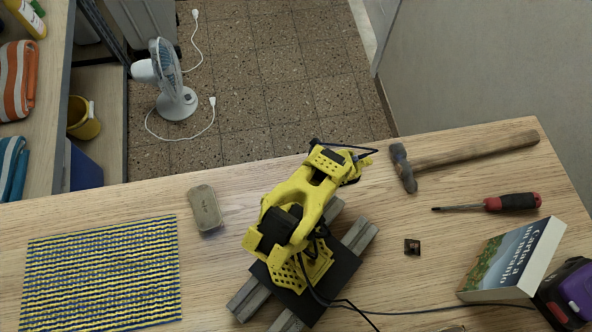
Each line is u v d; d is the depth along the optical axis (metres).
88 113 1.437
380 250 0.623
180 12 1.999
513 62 0.859
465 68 1.053
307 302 0.543
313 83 1.822
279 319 0.538
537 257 0.445
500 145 0.686
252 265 0.564
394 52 1.538
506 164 0.696
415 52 1.347
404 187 0.672
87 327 0.562
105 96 1.646
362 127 1.723
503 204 0.637
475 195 0.669
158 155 1.640
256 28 1.963
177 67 1.502
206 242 0.623
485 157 0.701
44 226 0.628
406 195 0.666
